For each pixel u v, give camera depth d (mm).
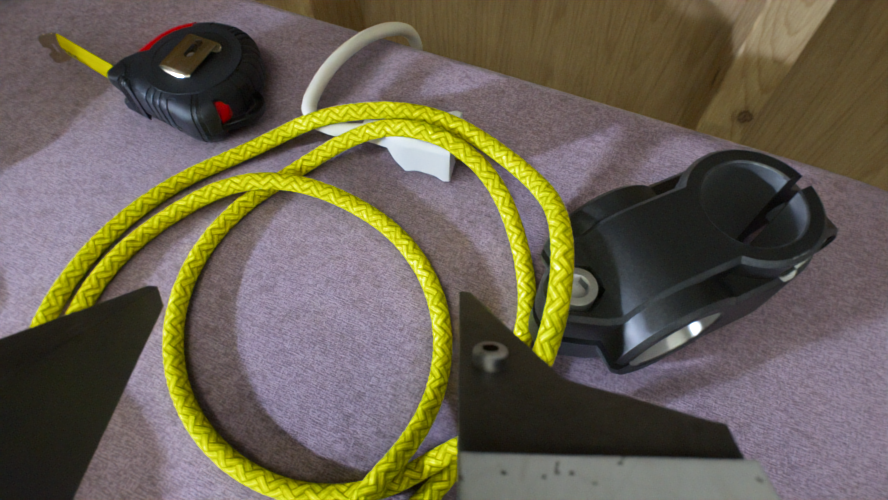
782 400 238
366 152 308
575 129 314
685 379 243
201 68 302
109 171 303
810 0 350
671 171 299
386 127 275
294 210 289
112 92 332
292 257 276
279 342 254
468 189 295
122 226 279
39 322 251
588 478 67
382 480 209
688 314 196
